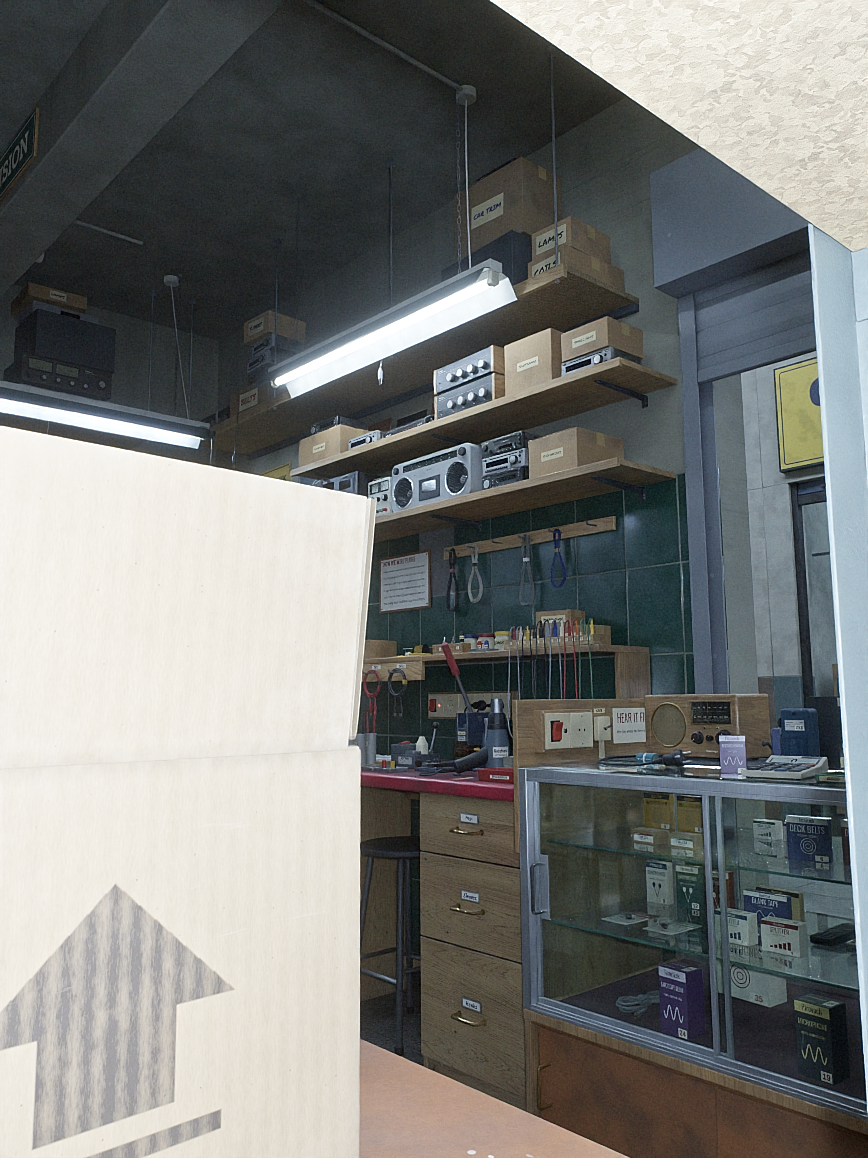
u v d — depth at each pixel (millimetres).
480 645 3077
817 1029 1675
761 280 2559
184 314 4761
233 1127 317
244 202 3698
